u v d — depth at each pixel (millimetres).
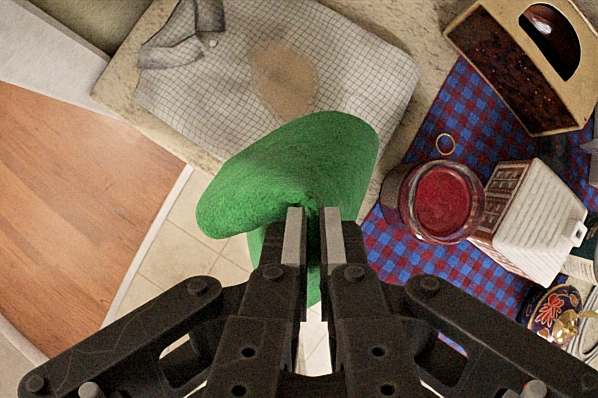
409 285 87
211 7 311
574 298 285
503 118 332
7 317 1225
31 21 188
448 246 338
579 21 239
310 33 311
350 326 69
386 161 332
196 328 86
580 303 288
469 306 78
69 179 1202
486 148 334
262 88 292
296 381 65
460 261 340
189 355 92
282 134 189
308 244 126
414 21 325
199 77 313
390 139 322
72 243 1217
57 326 1235
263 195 134
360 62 308
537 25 313
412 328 85
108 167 1205
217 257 1237
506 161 318
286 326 70
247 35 311
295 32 310
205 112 313
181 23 315
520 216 260
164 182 1216
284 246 107
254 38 310
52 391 54
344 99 314
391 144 332
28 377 56
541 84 255
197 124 312
